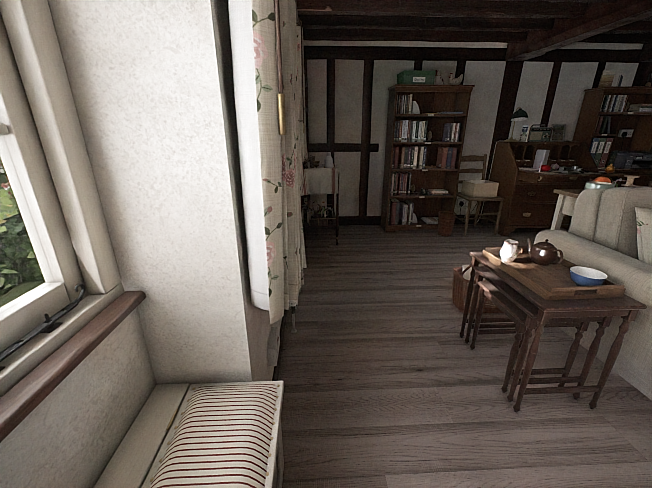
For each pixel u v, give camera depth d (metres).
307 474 1.083
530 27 2.700
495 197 3.473
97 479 0.649
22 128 0.561
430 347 1.723
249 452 0.664
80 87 0.623
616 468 1.101
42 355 0.545
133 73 0.619
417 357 1.646
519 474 1.082
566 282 1.289
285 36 0.652
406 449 1.168
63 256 0.648
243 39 0.614
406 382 1.481
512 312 1.318
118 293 0.760
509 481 1.060
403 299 2.219
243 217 0.835
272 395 0.842
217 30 0.627
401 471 1.092
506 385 1.403
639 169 3.414
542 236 1.725
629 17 2.122
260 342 1.064
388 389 1.441
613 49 3.409
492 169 3.763
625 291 1.263
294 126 0.759
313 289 2.362
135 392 0.791
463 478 1.070
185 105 0.644
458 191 3.892
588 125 3.501
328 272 2.649
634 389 1.440
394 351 1.691
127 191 0.700
